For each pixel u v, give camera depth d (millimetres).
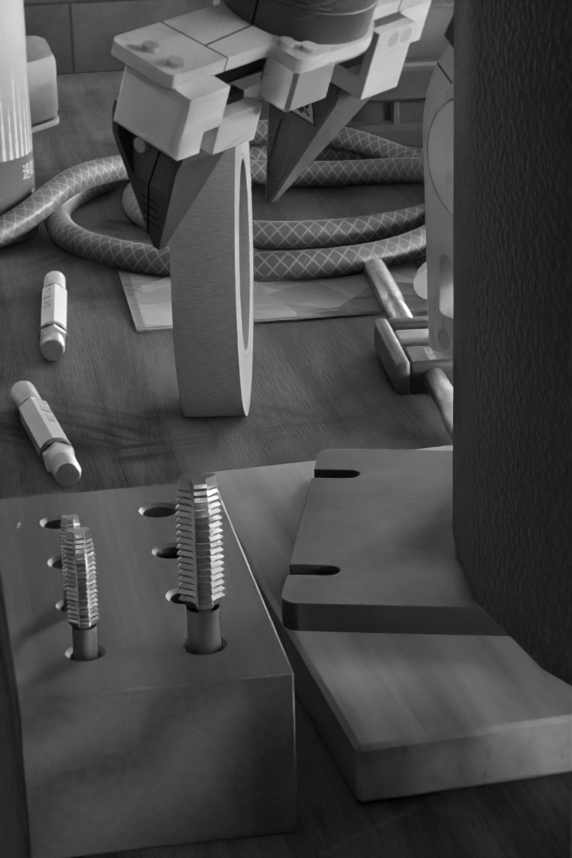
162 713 538
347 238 1086
